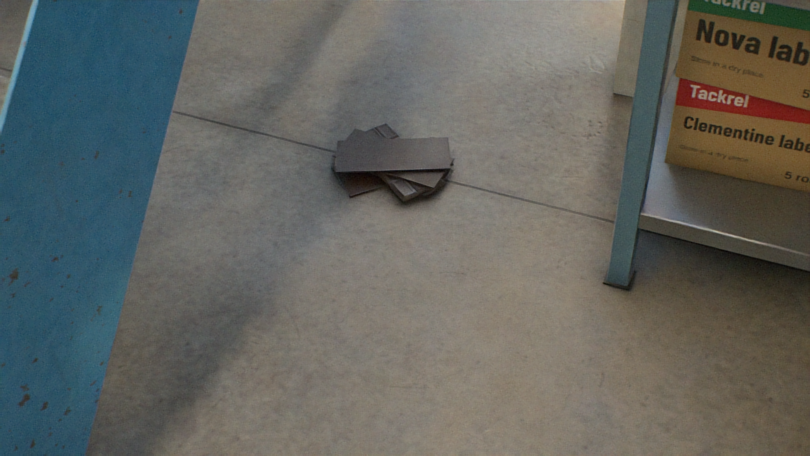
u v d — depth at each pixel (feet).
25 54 3.217
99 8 3.497
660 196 4.670
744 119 4.530
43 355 3.686
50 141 3.431
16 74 3.206
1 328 3.435
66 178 3.559
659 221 4.588
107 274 3.935
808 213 4.575
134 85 3.795
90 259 3.808
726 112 4.538
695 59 4.419
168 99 4.027
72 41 3.410
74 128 3.532
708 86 4.485
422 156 5.458
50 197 3.504
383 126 5.693
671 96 5.167
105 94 3.646
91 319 3.910
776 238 4.474
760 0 3.759
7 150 3.249
